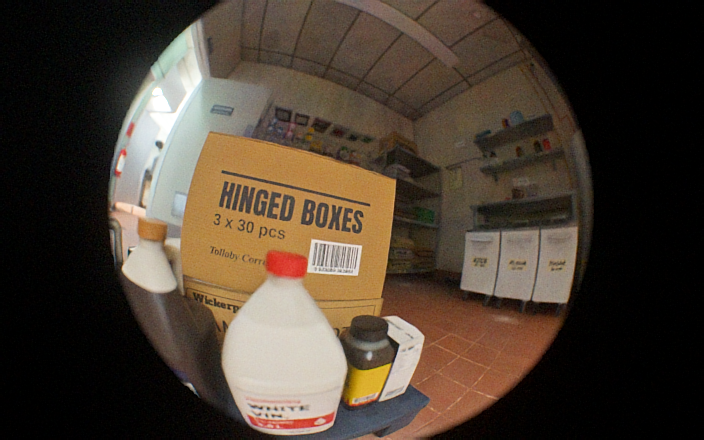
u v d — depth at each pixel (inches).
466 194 75.20
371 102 107.91
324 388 4.20
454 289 58.61
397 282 71.24
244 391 2.74
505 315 25.57
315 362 4.60
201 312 5.43
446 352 17.91
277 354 4.14
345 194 14.54
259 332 4.35
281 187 12.38
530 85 33.62
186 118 43.63
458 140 83.04
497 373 8.32
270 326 4.64
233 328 4.30
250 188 11.35
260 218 11.49
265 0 29.12
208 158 9.92
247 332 4.21
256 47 61.05
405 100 103.62
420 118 117.33
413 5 33.29
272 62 76.10
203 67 39.19
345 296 13.53
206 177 9.81
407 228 108.73
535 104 34.54
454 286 63.70
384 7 37.10
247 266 10.63
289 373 3.92
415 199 107.43
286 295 5.62
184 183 44.73
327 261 13.26
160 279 3.23
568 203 22.47
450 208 83.54
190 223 8.93
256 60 71.82
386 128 110.49
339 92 97.35
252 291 10.48
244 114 58.26
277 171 12.35
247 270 10.58
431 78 77.70
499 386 5.67
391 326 10.13
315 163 13.70
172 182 41.53
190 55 44.89
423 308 39.75
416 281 74.67
